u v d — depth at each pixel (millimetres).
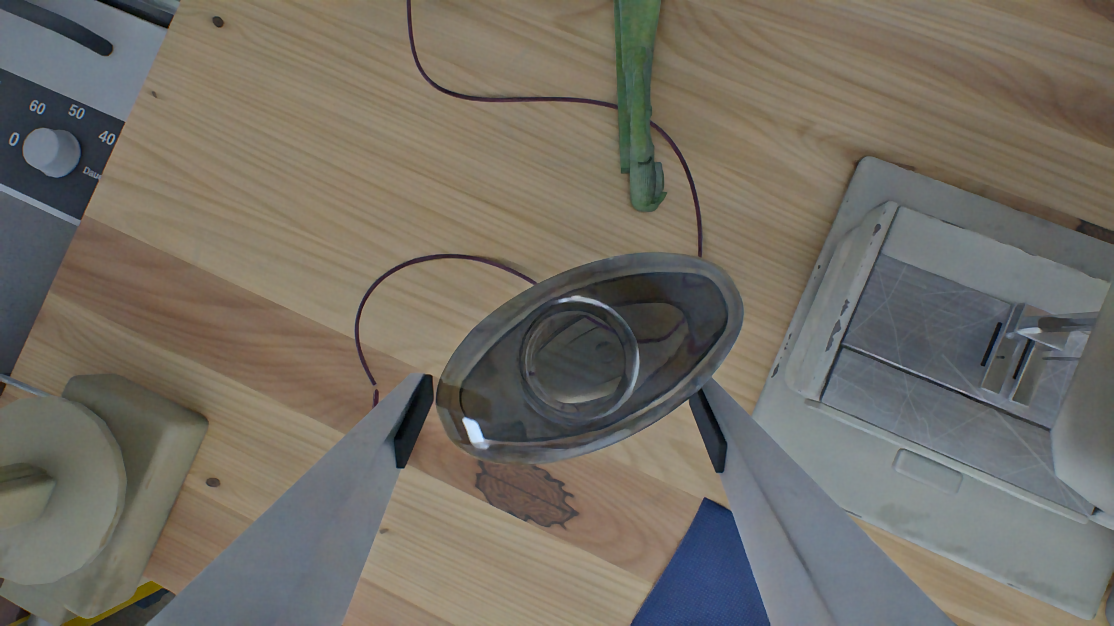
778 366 283
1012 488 212
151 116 344
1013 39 295
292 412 322
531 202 316
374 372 319
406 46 330
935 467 224
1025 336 200
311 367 323
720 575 290
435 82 327
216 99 340
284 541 92
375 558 311
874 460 275
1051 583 263
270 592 82
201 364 330
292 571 86
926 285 220
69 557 270
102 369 336
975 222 277
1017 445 213
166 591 1041
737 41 310
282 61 338
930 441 216
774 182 303
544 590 301
